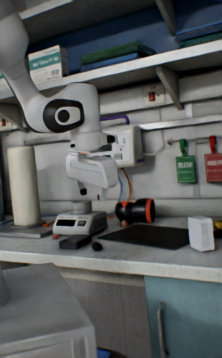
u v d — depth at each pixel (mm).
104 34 1604
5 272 902
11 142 1926
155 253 970
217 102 1367
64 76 1454
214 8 1357
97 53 1339
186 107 1426
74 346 570
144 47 1298
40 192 1844
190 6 1402
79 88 923
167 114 1471
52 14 1459
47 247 1148
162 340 887
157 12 1472
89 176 983
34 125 958
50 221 1527
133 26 1530
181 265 855
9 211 1944
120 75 1337
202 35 1142
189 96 1375
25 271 895
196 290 869
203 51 1100
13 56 844
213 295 849
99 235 1248
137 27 1521
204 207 1401
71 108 896
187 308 884
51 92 1549
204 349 868
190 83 1370
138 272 913
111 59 1310
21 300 710
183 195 1457
